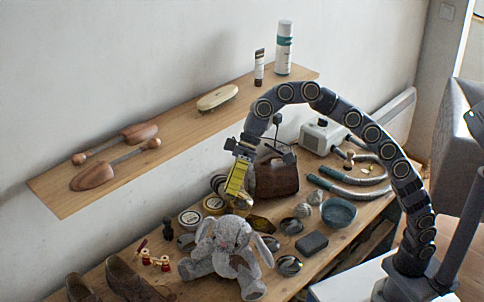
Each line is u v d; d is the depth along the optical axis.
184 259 1.381
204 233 1.460
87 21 1.104
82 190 1.131
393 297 1.351
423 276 1.281
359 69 2.288
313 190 1.778
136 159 1.242
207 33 1.432
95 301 1.240
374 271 1.538
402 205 1.151
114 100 1.273
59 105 1.144
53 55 1.072
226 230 1.316
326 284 1.493
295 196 1.748
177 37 1.349
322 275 1.865
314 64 1.959
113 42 1.190
